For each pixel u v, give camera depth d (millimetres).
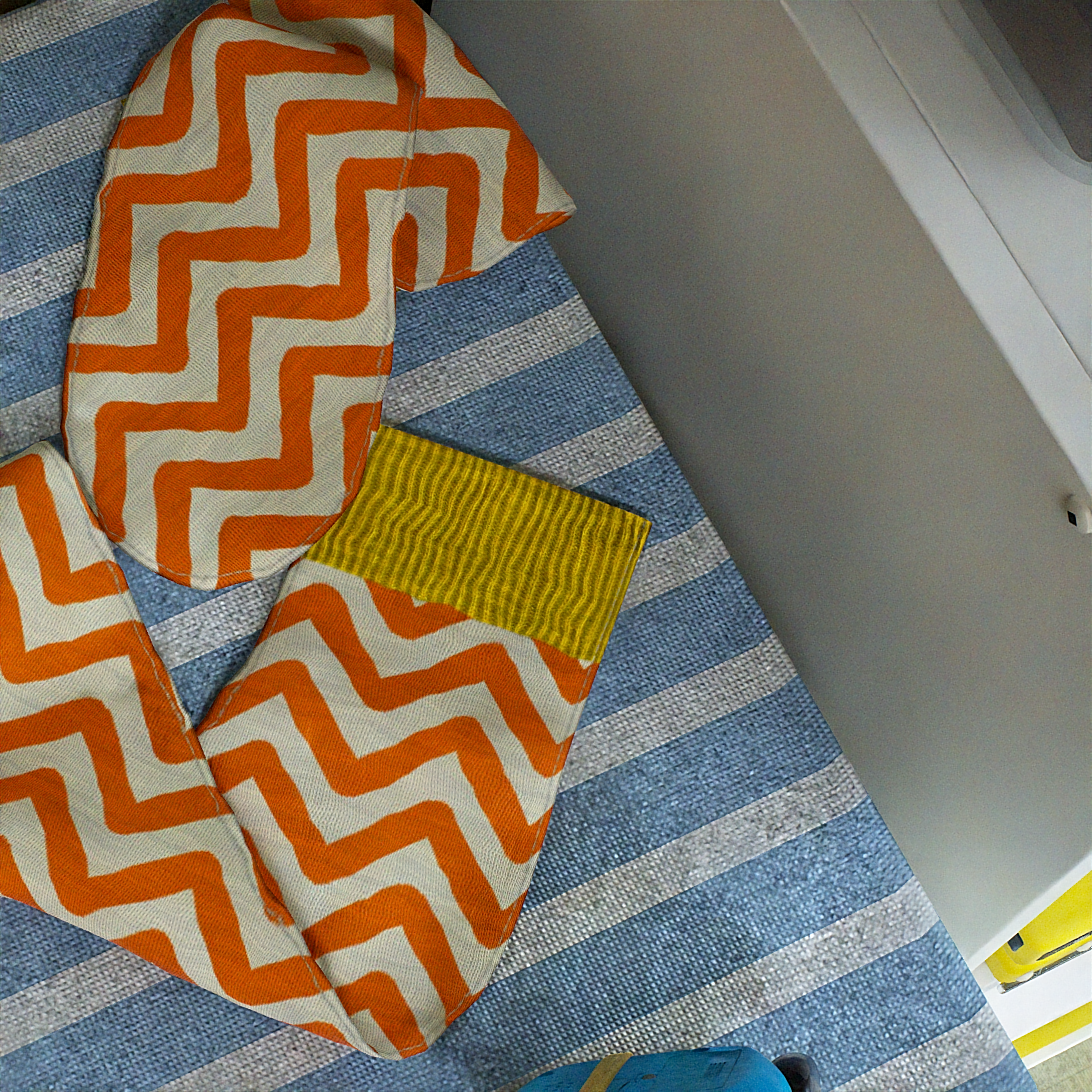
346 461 588
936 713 615
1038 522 532
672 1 589
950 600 584
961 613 581
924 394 555
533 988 554
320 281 599
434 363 601
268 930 538
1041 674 558
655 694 576
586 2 633
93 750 561
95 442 588
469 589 580
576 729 573
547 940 558
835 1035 553
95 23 626
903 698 629
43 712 567
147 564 581
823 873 565
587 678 575
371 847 560
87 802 553
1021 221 527
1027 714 572
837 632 650
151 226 606
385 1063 548
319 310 599
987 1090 551
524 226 603
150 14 628
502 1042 550
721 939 559
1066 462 511
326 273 599
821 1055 552
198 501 585
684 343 664
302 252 600
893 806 662
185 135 607
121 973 552
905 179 529
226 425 591
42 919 555
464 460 590
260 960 538
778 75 556
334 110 597
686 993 555
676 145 619
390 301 594
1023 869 606
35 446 580
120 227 606
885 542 602
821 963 558
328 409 592
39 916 555
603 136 657
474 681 573
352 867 559
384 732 566
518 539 585
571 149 680
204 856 546
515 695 572
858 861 566
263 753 566
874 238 547
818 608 654
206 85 605
